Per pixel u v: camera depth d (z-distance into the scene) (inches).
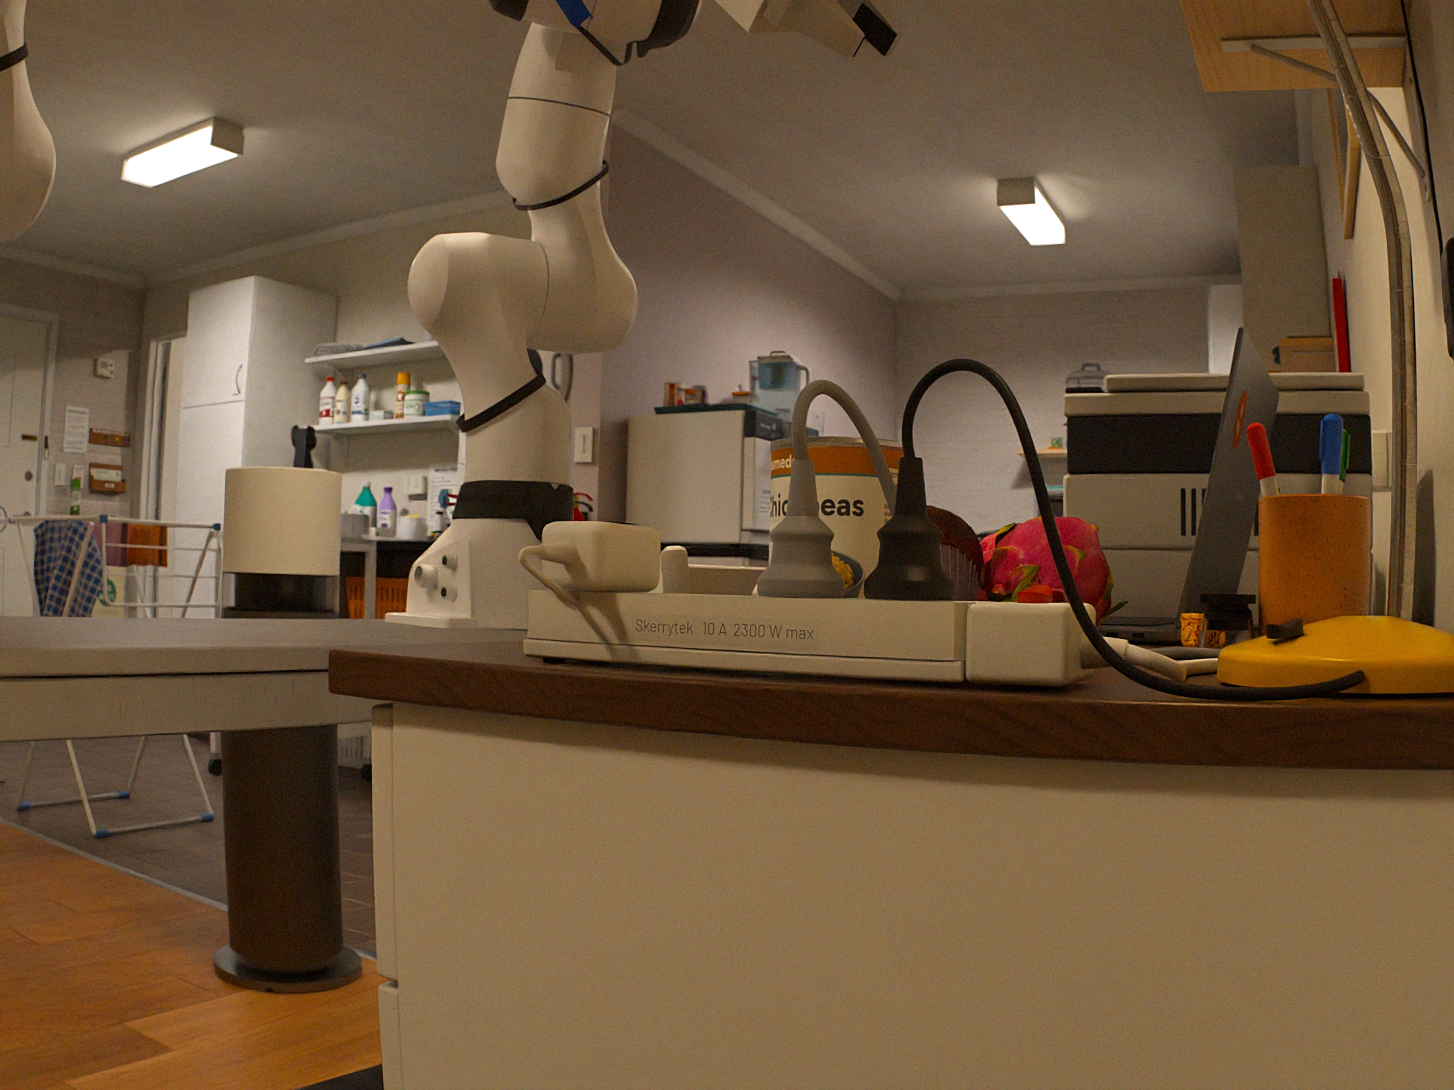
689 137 178.15
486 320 46.57
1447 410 35.43
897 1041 17.98
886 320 267.33
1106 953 16.53
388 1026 23.07
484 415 47.16
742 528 160.24
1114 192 191.81
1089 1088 16.47
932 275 256.22
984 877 17.50
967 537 27.02
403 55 145.65
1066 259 236.22
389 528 199.00
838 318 241.80
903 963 18.02
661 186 179.11
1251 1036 15.37
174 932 93.91
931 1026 17.73
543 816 21.26
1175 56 136.05
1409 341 17.97
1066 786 16.99
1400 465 17.97
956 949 17.63
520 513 47.02
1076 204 200.24
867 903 18.35
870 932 18.30
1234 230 205.36
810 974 18.74
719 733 19.27
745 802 19.41
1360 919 14.75
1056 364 255.59
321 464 221.70
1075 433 47.28
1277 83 41.52
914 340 271.34
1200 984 15.82
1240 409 33.47
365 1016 80.13
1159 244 219.62
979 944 17.47
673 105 165.17
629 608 21.24
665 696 19.73
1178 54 135.33
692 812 19.86
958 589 26.19
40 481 231.95
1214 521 33.43
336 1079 45.84
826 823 18.74
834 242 234.19
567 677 20.64
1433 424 39.55
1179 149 168.30
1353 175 69.60
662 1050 19.95
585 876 20.80
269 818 84.52
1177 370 242.83
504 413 47.25
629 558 21.97
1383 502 65.13
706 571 43.94
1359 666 15.62
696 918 19.74
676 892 19.94
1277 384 43.66
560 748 21.13
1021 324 259.67
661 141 176.67
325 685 32.25
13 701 24.31
